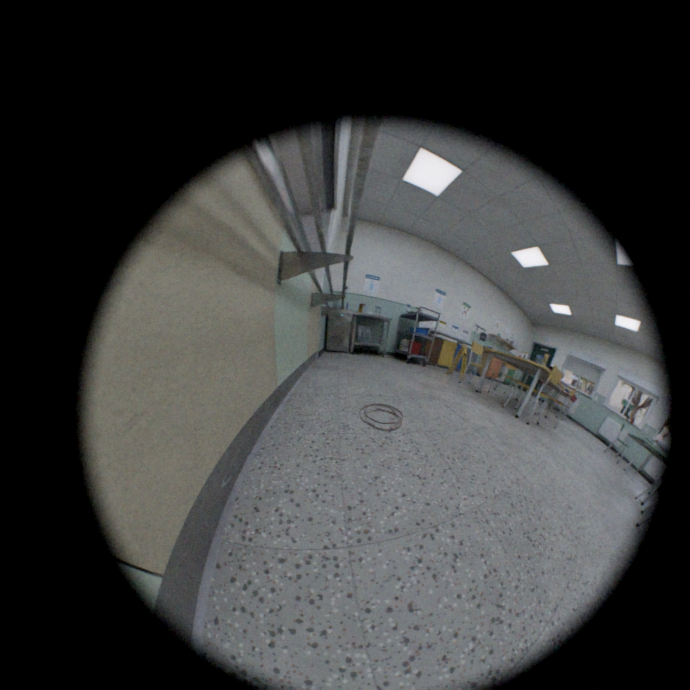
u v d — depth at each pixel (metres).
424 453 0.537
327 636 0.080
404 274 2.248
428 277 2.331
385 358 2.617
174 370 0.105
